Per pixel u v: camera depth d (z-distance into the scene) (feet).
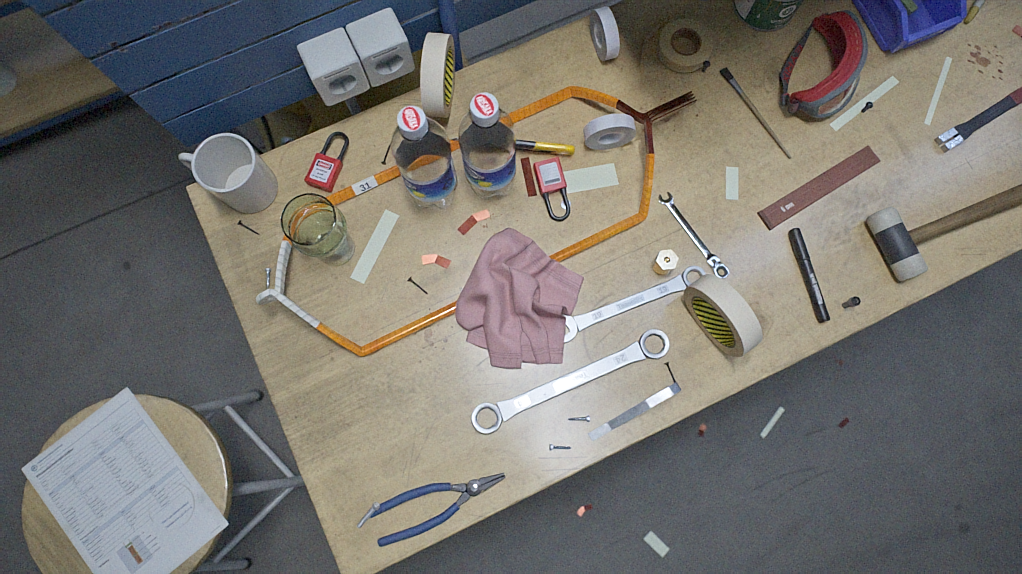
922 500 5.359
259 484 4.216
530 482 2.849
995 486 5.385
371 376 2.944
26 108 5.497
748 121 3.220
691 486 5.374
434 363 2.958
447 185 2.871
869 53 3.302
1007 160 3.182
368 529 2.804
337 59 2.779
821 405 5.520
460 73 3.268
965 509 5.345
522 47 3.300
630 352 2.939
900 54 3.302
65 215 5.847
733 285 3.042
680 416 2.912
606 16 3.075
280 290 2.871
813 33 3.325
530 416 2.909
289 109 5.943
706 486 5.375
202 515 3.591
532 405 2.886
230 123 3.073
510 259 2.958
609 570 5.233
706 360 2.966
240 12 2.492
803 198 3.117
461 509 2.823
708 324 2.942
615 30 3.075
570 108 3.230
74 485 3.622
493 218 3.106
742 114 3.227
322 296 3.021
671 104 2.998
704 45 3.236
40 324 5.636
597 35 3.235
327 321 2.997
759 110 3.232
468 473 2.856
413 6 2.899
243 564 5.088
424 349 2.971
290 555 5.245
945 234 3.100
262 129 5.946
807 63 3.289
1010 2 3.368
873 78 3.273
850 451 5.440
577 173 3.155
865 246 3.085
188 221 5.841
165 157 5.970
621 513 5.326
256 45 2.688
